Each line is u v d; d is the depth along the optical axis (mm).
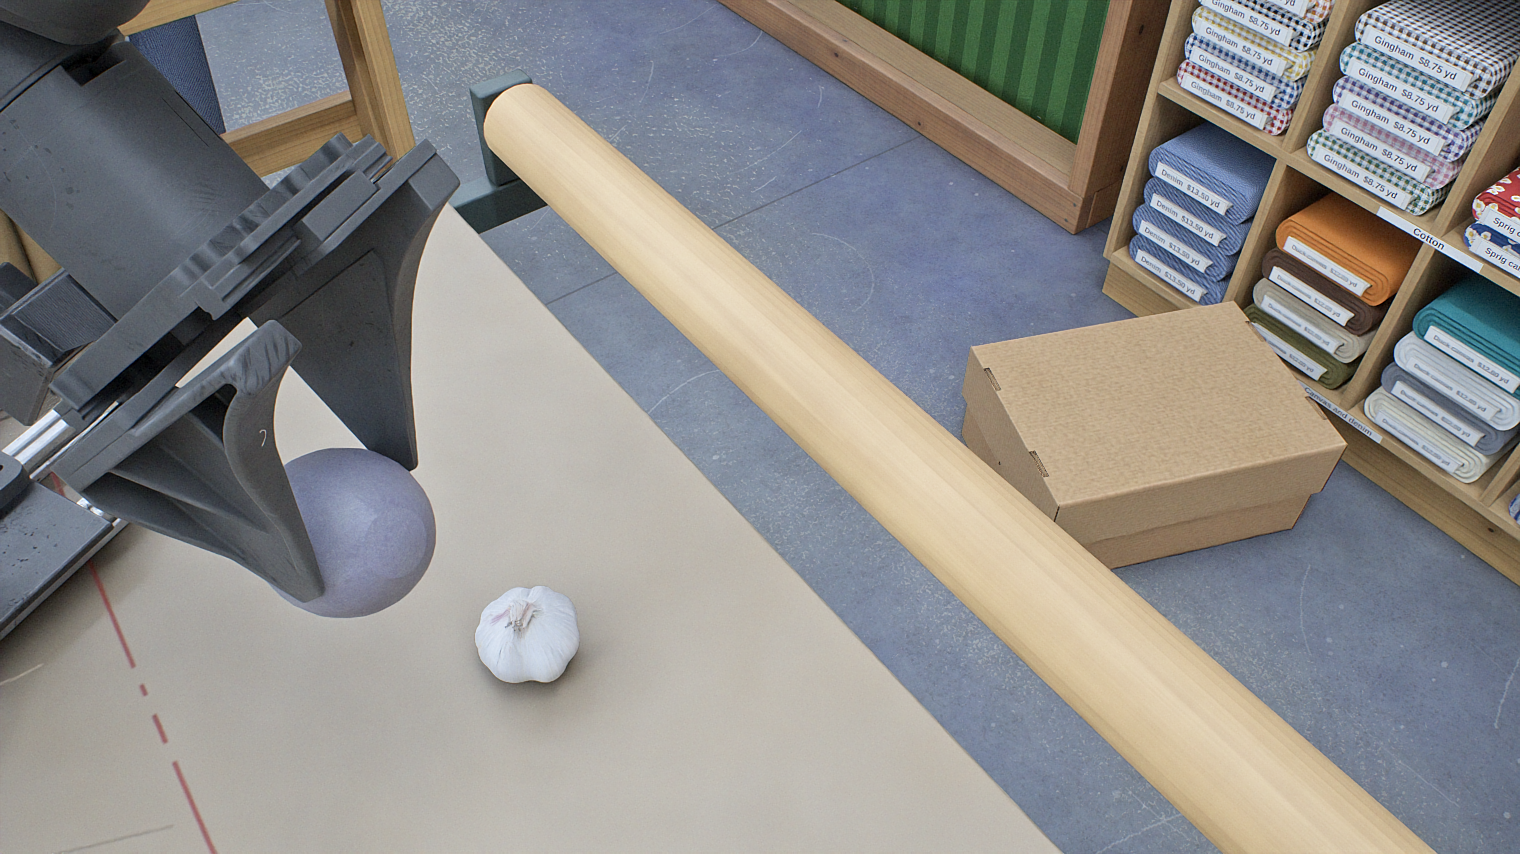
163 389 304
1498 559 1700
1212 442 1618
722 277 661
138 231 292
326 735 544
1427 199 1529
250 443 300
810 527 1768
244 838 508
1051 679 518
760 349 630
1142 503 1589
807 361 615
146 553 617
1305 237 1717
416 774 531
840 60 2622
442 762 535
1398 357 1671
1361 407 1783
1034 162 2284
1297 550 1738
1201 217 1858
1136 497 1573
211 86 2009
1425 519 1779
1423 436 1697
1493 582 1696
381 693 560
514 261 2206
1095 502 1556
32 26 261
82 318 339
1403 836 437
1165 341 1761
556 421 685
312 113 2043
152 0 1566
